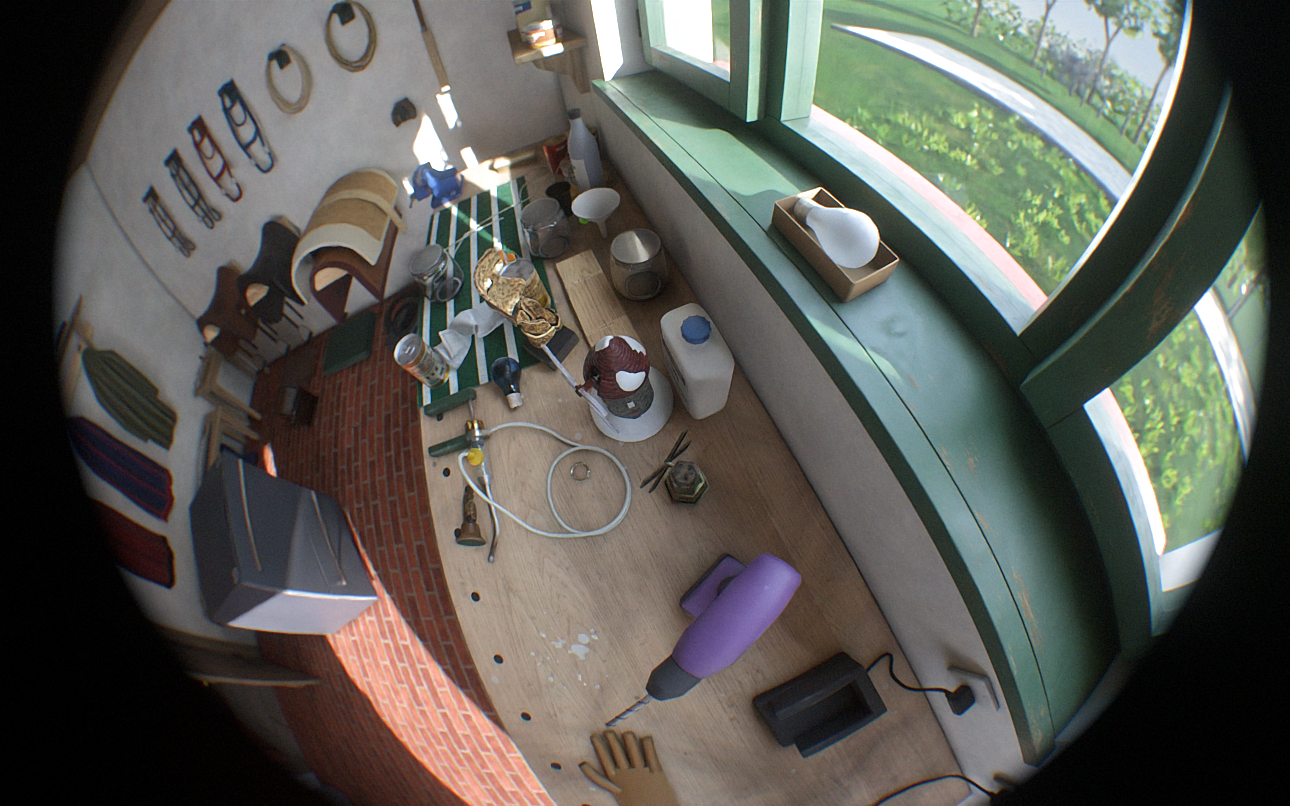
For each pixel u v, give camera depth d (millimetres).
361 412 1511
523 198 1018
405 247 1885
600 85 736
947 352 262
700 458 529
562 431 574
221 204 904
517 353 679
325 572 680
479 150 1706
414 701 530
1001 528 152
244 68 599
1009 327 220
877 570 327
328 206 1083
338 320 1201
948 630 177
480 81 1434
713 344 466
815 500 461
